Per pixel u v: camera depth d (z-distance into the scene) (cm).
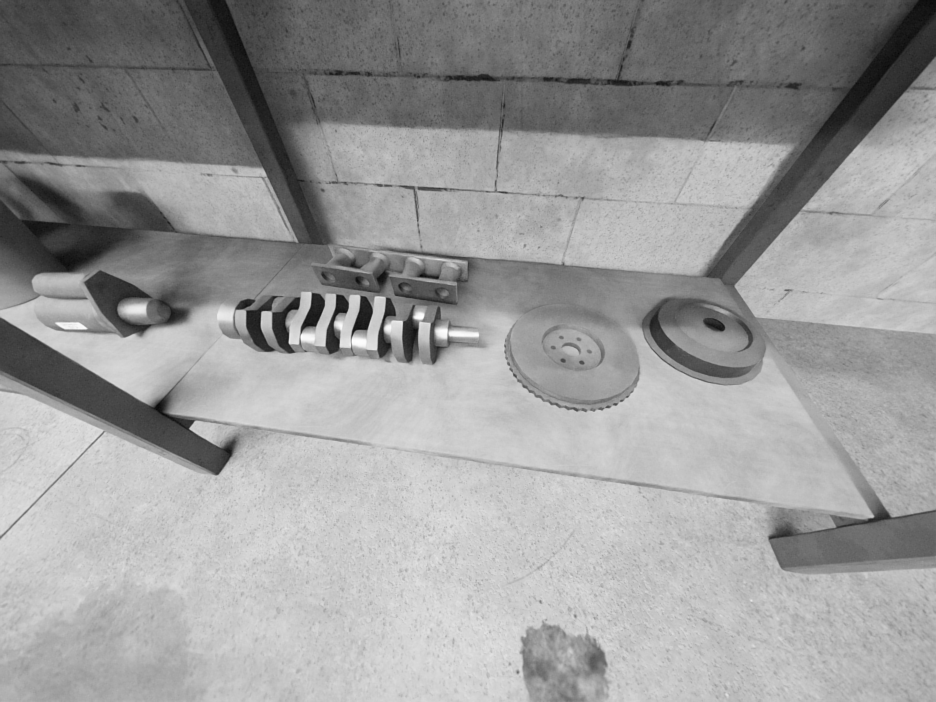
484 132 69.2
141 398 54.5
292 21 59.6
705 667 46.7
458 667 46.6
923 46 44.5
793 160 64.9
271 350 60.2
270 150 69.6
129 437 49.1
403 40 59.4
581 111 63.7
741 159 66.0
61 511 60.6
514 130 68.0
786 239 77.4
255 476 65.0
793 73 55.2
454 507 61.1
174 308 70.0
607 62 57.6
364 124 71.4
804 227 74.7
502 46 58.0
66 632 49.2
